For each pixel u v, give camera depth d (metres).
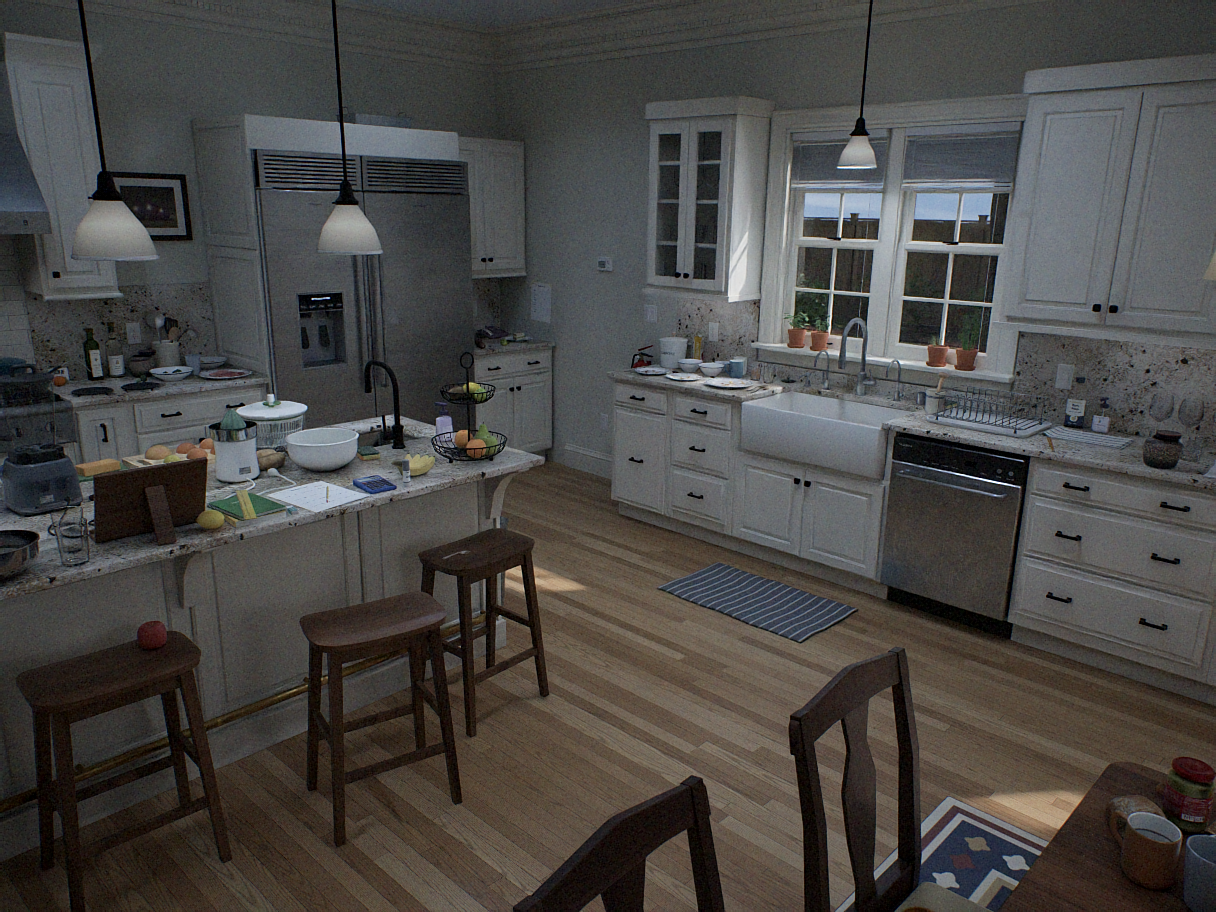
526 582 3.534
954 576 4.225
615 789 3.088
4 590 2.355
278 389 5.150
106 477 2.566
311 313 5.246
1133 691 3.789
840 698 1.807
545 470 6.740
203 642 3.055
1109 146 3.749
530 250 6.718
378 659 3.502
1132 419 4.165
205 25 5.160
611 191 6.074
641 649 4.055
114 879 2.664
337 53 3.250
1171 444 3.584
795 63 5.000
